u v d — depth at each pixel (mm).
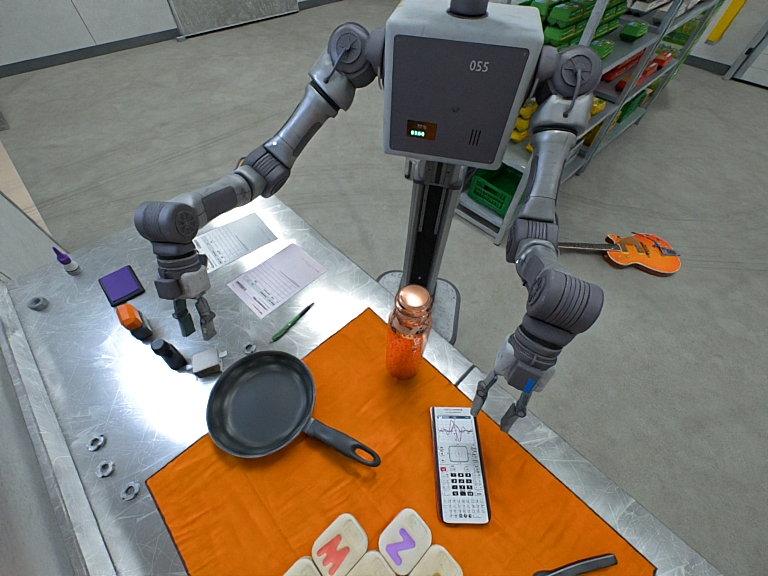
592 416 1543
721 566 1229
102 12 3677
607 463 1426
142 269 852
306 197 2432
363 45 665
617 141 3015
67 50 3663
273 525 541
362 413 651
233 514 549
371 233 2226
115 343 728
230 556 517
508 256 702
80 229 2178
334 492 571
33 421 572
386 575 494
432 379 696
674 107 3450
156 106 3181
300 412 644
